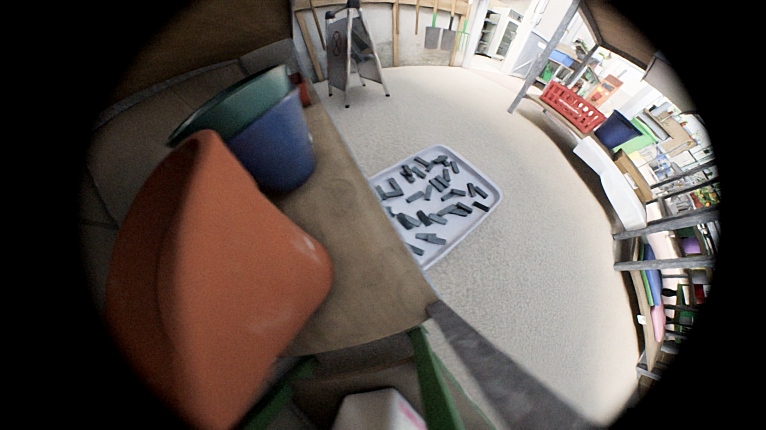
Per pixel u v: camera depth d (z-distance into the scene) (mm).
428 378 123
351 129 591
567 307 290
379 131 579
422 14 502
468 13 446
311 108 507
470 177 490
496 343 279
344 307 244
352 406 103
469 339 101
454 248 403
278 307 69
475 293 352
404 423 72
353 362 269
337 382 153
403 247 290
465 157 526
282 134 185
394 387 153
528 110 792
